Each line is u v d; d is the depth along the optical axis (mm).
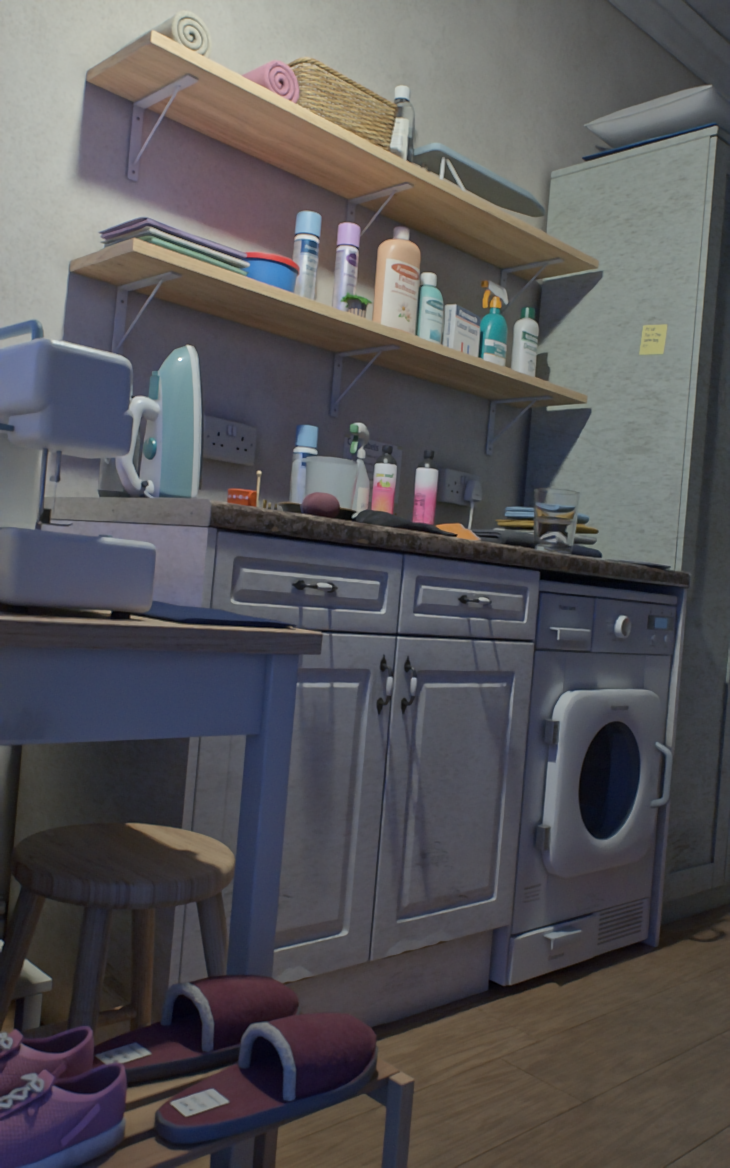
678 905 2853
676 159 2762
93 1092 874
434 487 2433
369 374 2615
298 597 1720
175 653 1128
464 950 2149
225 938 1342
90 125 2046
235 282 2010
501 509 3015
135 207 2125
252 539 1643
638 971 2423
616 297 2871
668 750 2482
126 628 1049
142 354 2155
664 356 2747
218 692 1171
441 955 2098
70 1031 938
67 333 2034
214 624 1153
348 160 2293
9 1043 875
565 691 2297
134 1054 986
